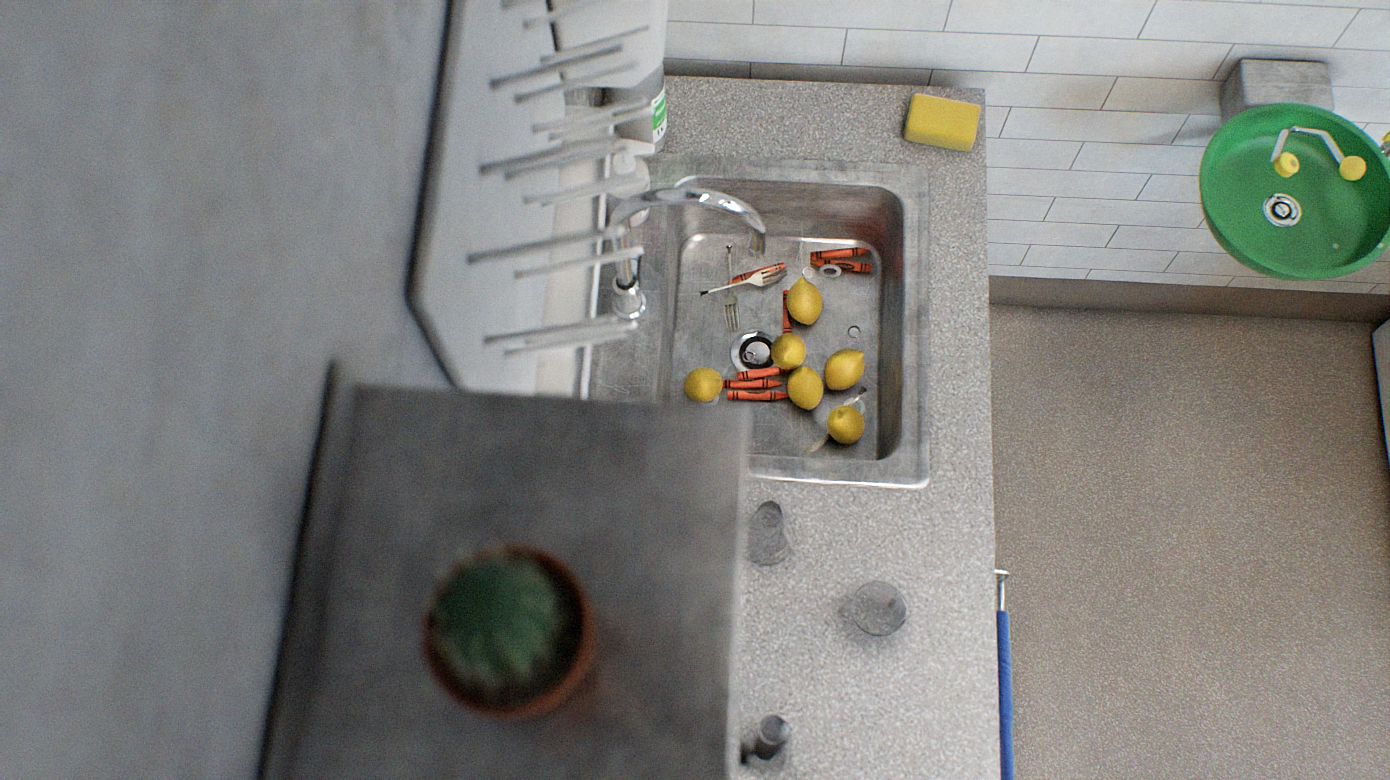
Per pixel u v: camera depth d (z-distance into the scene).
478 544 0.773
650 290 1.985
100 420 0.502
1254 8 1.936
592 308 1.494
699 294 2.170
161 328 0.550
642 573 0.764
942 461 1.878
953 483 1.866
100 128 0.489
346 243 0.796
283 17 0.672
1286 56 2.039
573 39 1.541
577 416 0.801
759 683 1.770
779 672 1.775
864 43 2.078
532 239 1.393
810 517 1.852
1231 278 2.763
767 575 1.823
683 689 0.740
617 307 1.958
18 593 0.450
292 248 0.703
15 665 0.450
